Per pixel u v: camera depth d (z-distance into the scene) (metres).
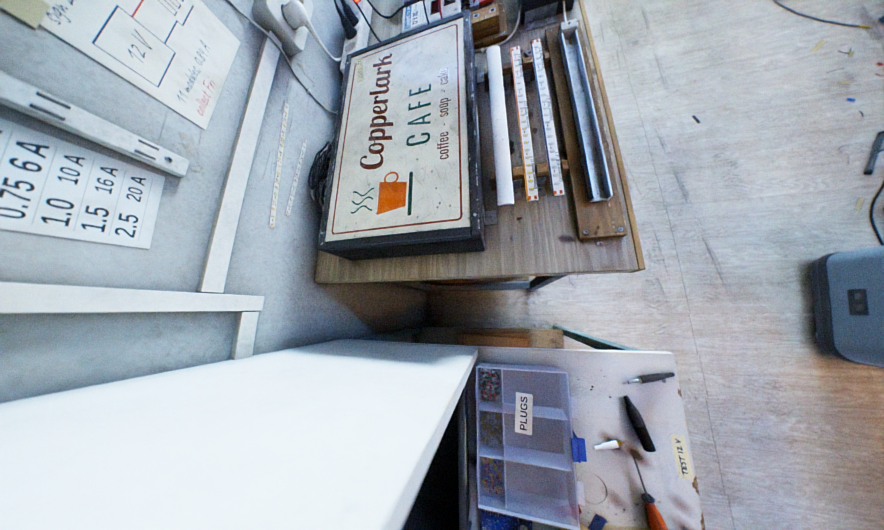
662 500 0.340
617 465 0.366
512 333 0.969
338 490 0.098
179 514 0.083
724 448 0.845
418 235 0.345
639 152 1.173
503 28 0.497
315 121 0.536
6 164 0.176
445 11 0.502
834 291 0.776
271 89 0.424
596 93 0.401
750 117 1.056
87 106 0.217
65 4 0.204
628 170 1.171
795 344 0.848
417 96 0.412
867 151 0.901
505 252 0.400
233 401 0.187
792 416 0.808
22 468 0.101
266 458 0.117
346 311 0.620
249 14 0.384
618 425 0.377
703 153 1.084
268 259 0.408
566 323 1.106
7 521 0.076
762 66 1.086
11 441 0.121
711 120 1.104
